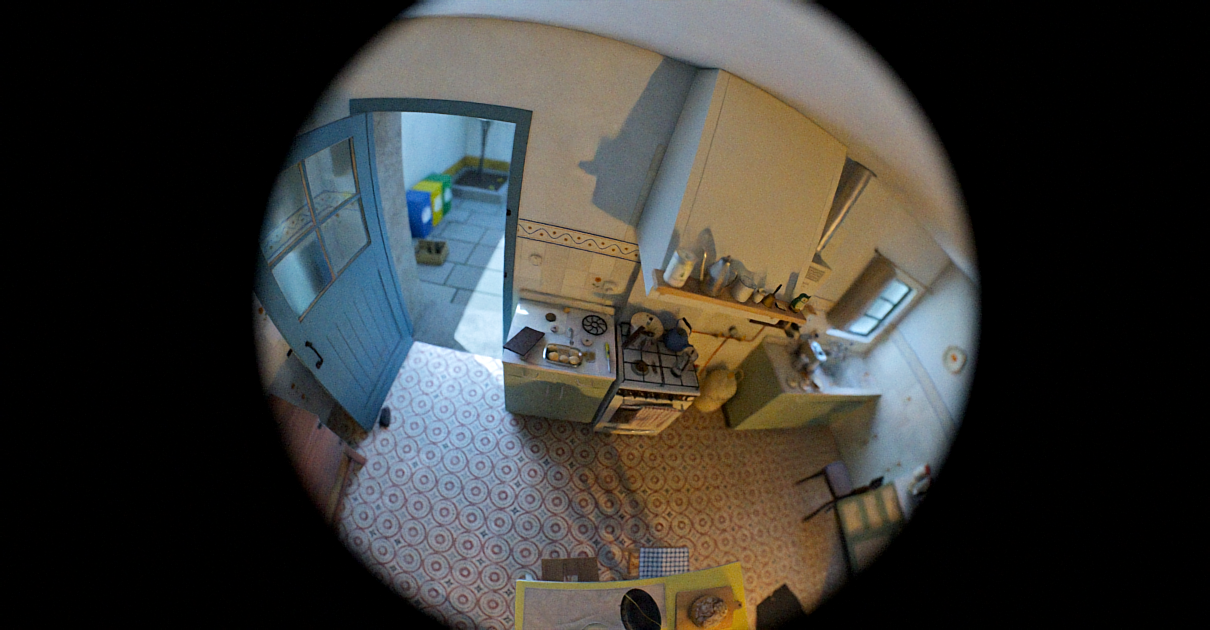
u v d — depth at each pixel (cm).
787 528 196.8
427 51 86.5
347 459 130.7
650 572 125.5
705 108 90.8
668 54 93.3
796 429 287.7
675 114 119.6
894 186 103.5
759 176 100.8
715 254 112.2
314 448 94.4
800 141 95.9
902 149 45.1
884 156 65.4
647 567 127.5
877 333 255.1
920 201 83.0
